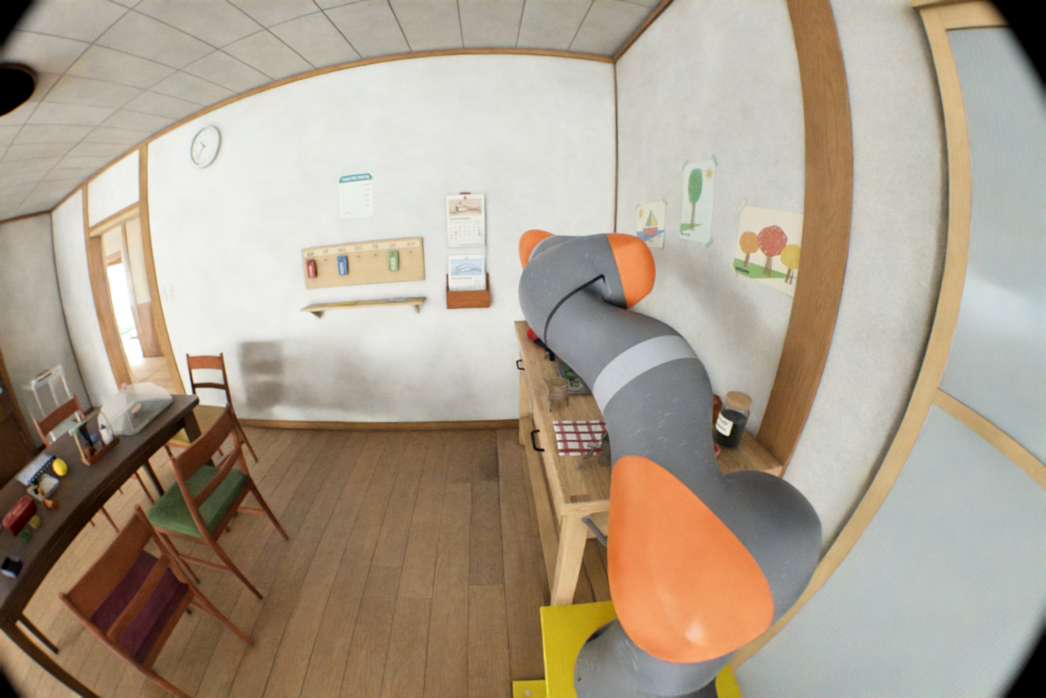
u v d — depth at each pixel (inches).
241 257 73.25
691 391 12.32
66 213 51.94
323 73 57.91
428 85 62.86
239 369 84.91
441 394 92.17
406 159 69.40
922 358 13.54
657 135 51.84
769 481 10.02
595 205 76.39
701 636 7.12
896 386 16.08
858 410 20.06
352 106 62.83
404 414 93.77
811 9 13.03
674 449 10.88
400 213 74.08
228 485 43.56
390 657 36.85
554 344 17.85
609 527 11.77
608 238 18.44
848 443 20.90
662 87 46.05
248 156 63.48
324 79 58.90
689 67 36.92
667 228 54.06
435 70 61.48
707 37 30.33
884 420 17.13
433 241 77.23
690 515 9.16
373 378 89.08
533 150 70.75
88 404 81.63
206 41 29.13
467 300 80.87
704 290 45.08
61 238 54.80
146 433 36.36
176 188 62.33
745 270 35.52
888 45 8.05
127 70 21.94
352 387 89.64
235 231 70.42
